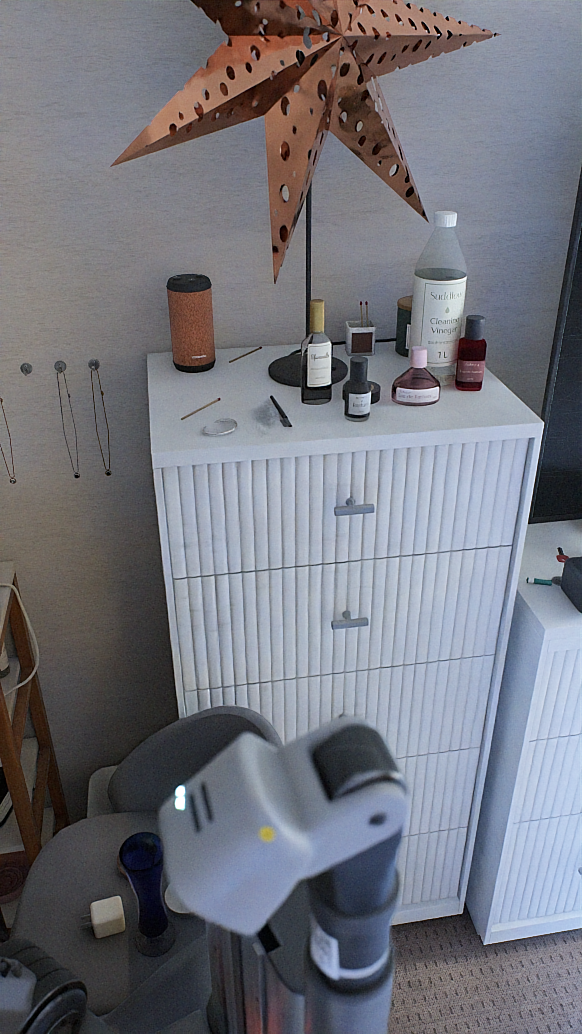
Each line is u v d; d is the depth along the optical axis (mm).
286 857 353
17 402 1547
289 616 1370
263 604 1348
